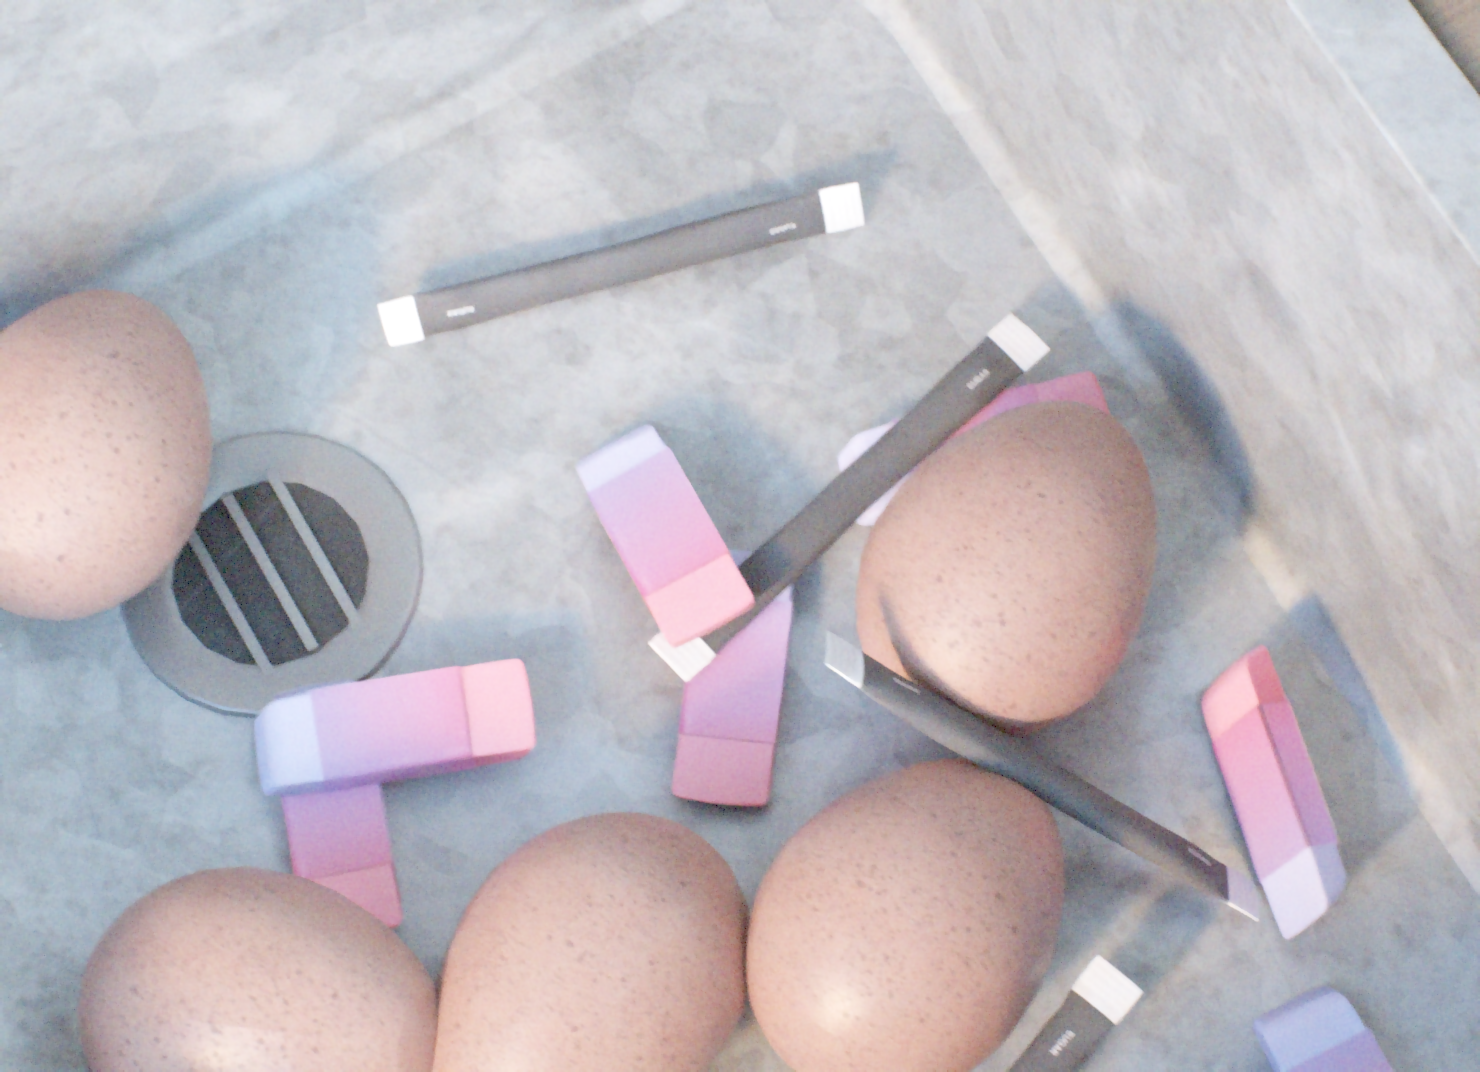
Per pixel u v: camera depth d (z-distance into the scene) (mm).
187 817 812
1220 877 786
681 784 802
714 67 874
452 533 833
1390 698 803
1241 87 722
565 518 834
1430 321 694
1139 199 799
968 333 846
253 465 840
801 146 865
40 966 801
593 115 870
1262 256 752
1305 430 775
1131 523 778
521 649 823
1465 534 726
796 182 862
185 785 815
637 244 847
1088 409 794
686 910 746
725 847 804
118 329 802
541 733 815
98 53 790
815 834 753
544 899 744
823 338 847
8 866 810
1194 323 804
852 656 760
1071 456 777
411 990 745
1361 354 730
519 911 744
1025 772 768
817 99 869
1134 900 795
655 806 808
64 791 815
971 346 844
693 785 802
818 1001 737
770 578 811
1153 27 748
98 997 752
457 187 865
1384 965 788
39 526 780
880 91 869
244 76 823
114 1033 746
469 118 871
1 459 781
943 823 748
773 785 808
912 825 746
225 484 839
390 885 796
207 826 811
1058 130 824
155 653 825
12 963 802
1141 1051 783
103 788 815
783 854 758
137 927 752
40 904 806
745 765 803
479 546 832
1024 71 826
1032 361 831
